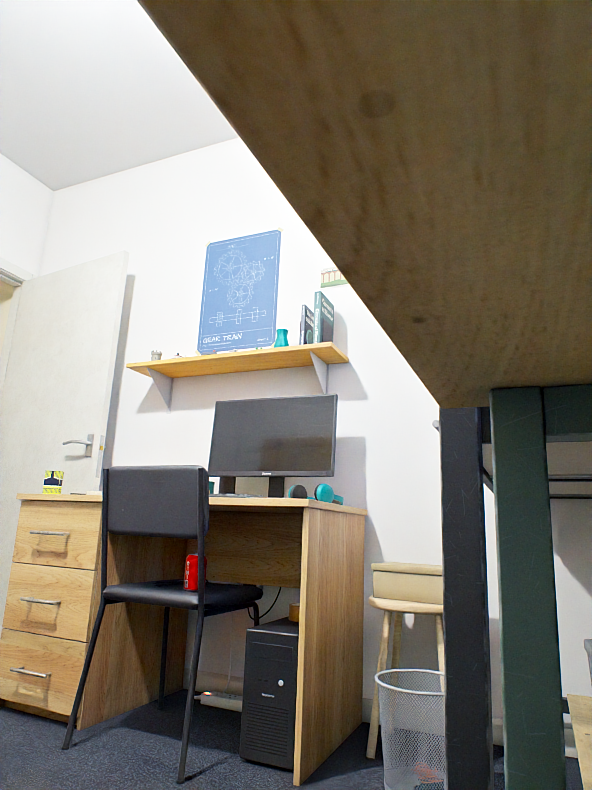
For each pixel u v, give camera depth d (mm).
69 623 1781
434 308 290
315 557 1583
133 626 1945
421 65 139
